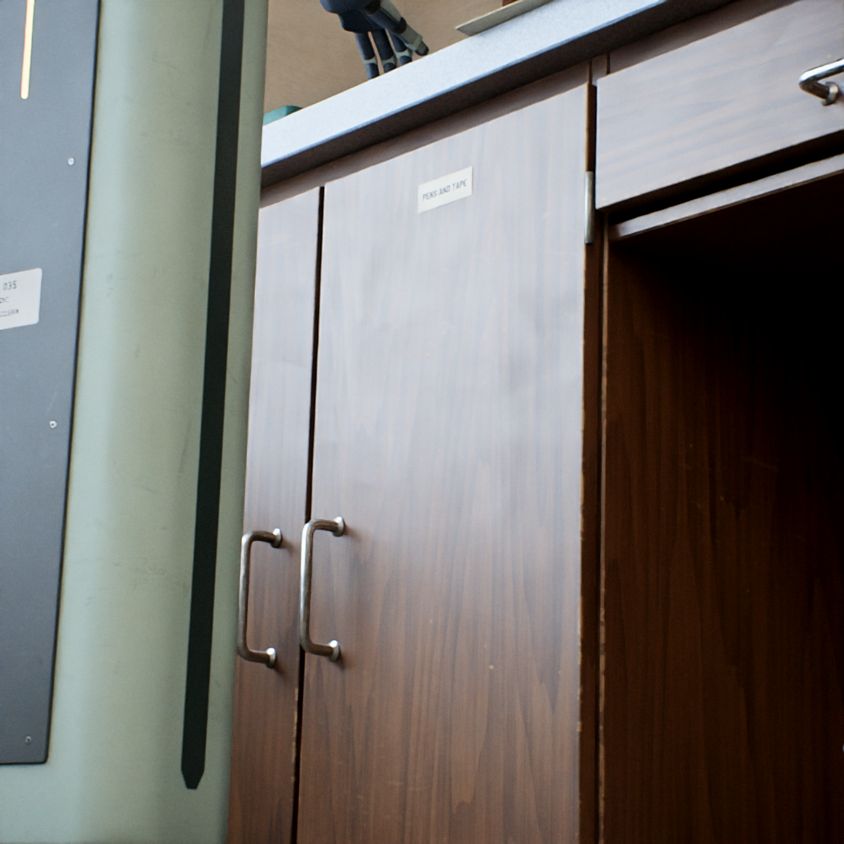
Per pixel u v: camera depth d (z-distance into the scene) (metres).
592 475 1.603
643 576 1.618
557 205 1.672
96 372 1.112
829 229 1.603
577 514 1.592
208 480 1.120
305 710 1.807
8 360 1.149
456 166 1.779
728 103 1.548
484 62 1.733
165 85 1.141
